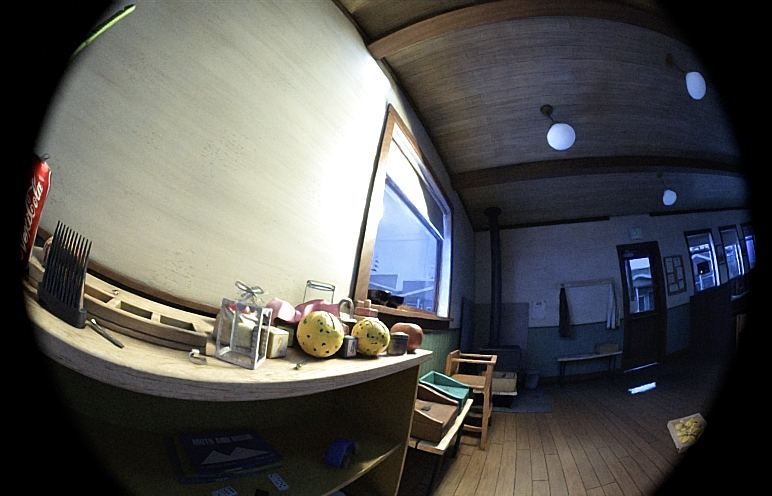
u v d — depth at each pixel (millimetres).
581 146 1474
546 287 2742
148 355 79
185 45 205
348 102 855
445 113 1655
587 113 1105
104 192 136
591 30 420
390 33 917
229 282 415
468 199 2926
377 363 331
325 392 575
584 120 1188
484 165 2206
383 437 463
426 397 939
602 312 2037
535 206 2729
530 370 2279
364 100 972
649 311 1489
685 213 1089
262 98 482
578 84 907
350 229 830
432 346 1527
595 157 1495
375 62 1111
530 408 1468
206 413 249
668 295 1203
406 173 1499
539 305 2710
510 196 2651
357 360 333
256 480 164
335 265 744
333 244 744
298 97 605
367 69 1017
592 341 1981
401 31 887
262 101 484
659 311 1327
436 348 1606
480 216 3325
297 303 587
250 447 239
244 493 116
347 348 338
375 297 948
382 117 1125
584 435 645
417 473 728
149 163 232
